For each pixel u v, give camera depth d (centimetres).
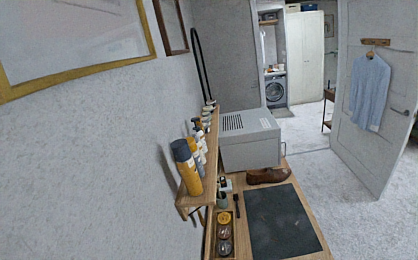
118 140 30.6
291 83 365.6
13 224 10.7
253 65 179.5
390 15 92.5
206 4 152.8
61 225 16.0
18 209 11.7
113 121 30.0
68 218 17.2
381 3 96.6
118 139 30.7
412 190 129.2
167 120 57.1
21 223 11.5
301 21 304.8
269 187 96.3
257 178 98.1
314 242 62.1
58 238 15.1
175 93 70.0
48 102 17.3
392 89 109.3
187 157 45.4
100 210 22.9
